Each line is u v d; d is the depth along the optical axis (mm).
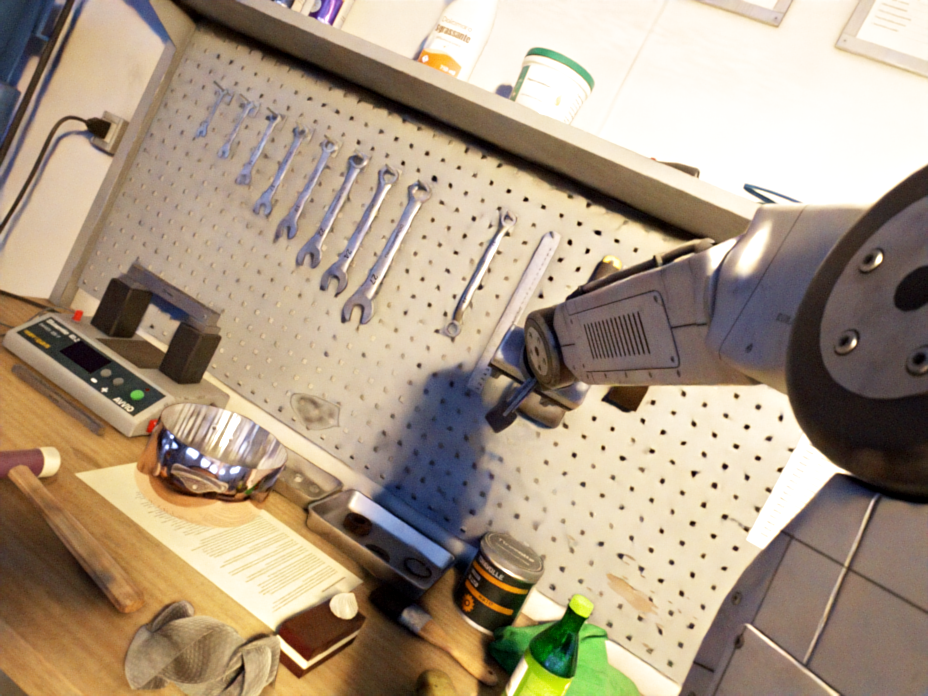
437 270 1244
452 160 1251
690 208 963
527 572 1032
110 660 642
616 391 1096
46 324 1184
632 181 978
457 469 1205
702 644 211
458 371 1218
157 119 1464
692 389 1096
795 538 195
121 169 1464
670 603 1083
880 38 1076
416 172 1271
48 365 1120
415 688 794
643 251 1136
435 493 1214
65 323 1197
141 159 1469
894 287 186
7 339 1151
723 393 1082
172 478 905
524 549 1116
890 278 189
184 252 1417
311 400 1301
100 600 709
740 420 1072
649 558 1097
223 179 1401
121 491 920
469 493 1195
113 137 1472
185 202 1426
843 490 187
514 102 973
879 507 173
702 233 1078
